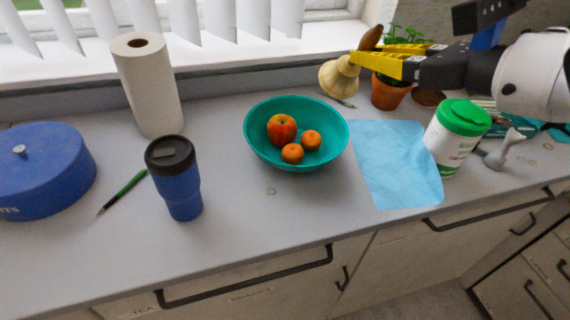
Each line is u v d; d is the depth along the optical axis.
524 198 0.860
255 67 0.880
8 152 0.586
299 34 0.866
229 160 0.727
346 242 0.702
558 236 0.996
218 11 0.798
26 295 0.497
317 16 1.009
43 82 0.707
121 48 0.610
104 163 0.696
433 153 0.691
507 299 1.221
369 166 0.742
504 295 1.232
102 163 0.696
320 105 0.790
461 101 0.658
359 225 0.627
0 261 0.531
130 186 0.649
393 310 1.364
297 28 0.859
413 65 0.387
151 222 0.601
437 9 0.924
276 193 0.669
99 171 0.679
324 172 0.720
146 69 0.619
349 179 0.710
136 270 0.535
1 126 0.756
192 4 0.733
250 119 0.739
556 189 0.889
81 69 0.737
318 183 0.696
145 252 0.559
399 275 1.057
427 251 0.950
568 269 0.984
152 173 0.497
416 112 0.907
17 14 0.643
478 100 0.910
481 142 0.832
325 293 0.945
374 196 0.680
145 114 0.697
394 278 1.066
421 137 0.749
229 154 0.740
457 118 0.630
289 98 0.798
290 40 0.912
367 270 0.905
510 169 0.768
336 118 0.763
